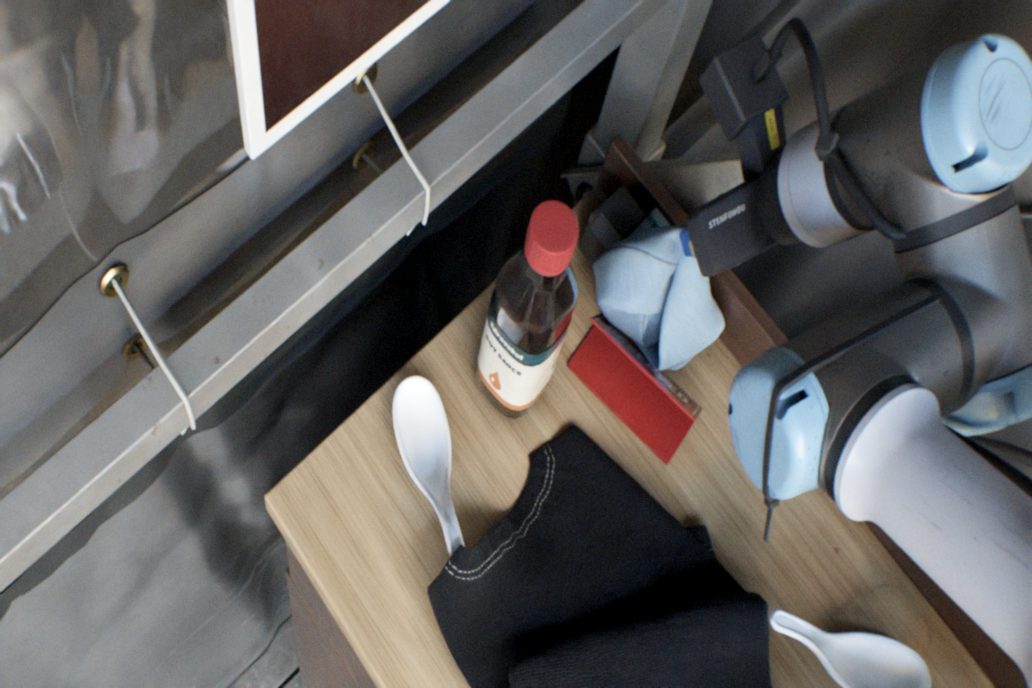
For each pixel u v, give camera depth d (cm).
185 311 72.2
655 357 82.5
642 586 77.0
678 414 82.6
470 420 81.7
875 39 208.0
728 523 80.1
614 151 84.9
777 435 50.1
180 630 118.4
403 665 75.2
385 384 82.3
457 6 72.5
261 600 136.3
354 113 71.9
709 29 206.6
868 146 54.4
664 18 82.9
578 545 78.2
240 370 66.8
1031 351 51.8
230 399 87.6
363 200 69.3
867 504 48.2
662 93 89.7
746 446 53.2
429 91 77.4
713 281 82.1
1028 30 205.8
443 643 75.9
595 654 73.1
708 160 83.3
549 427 81.9
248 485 106.1
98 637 102.7
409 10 41.3
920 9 211.2
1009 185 51.7
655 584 77.1
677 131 198.3
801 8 209.6
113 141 190.8
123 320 67.3
